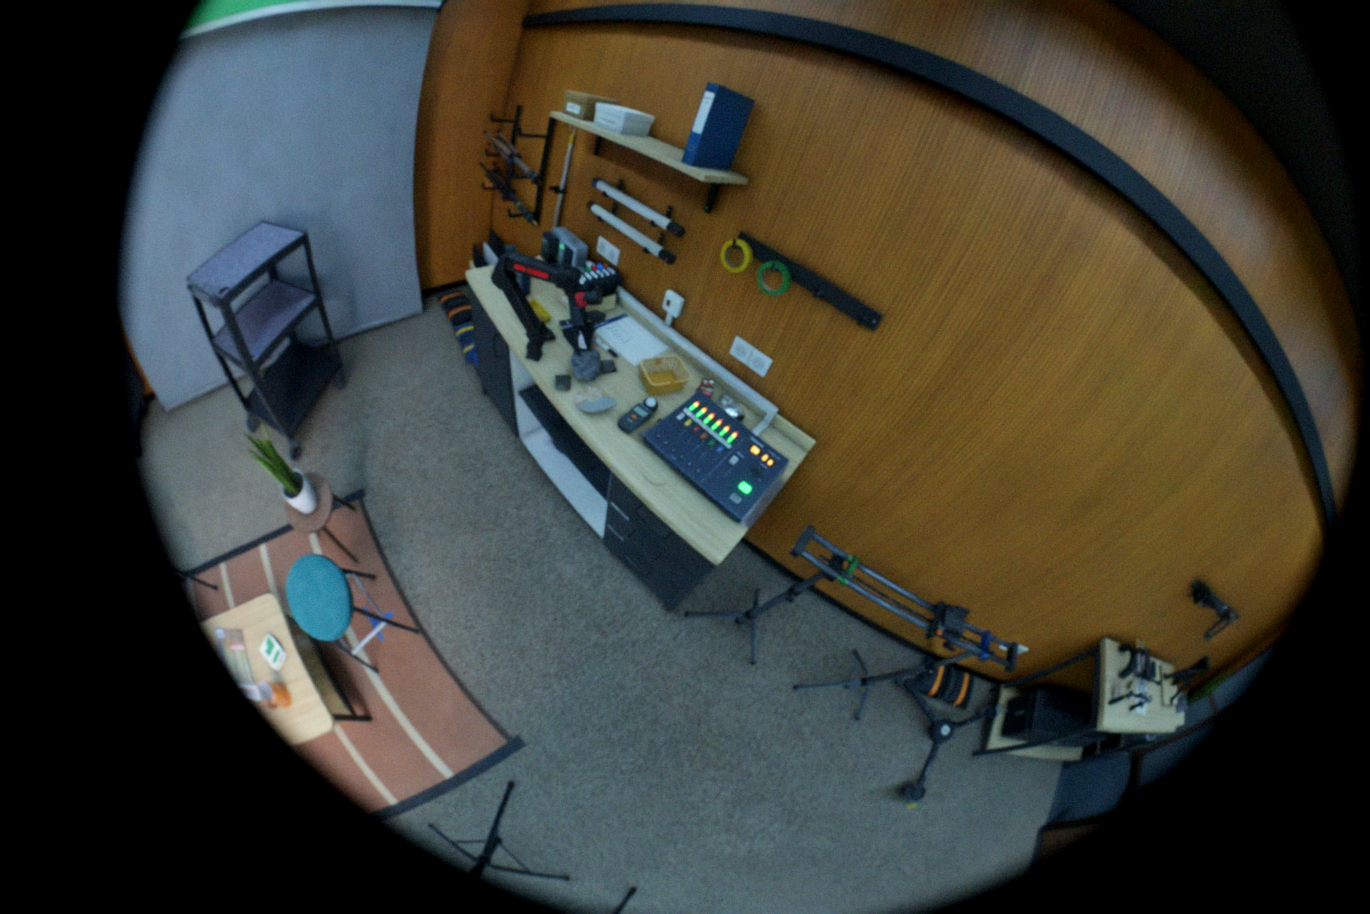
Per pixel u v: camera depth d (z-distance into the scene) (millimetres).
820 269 1129
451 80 1558
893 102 863
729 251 1297
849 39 814
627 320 1600
